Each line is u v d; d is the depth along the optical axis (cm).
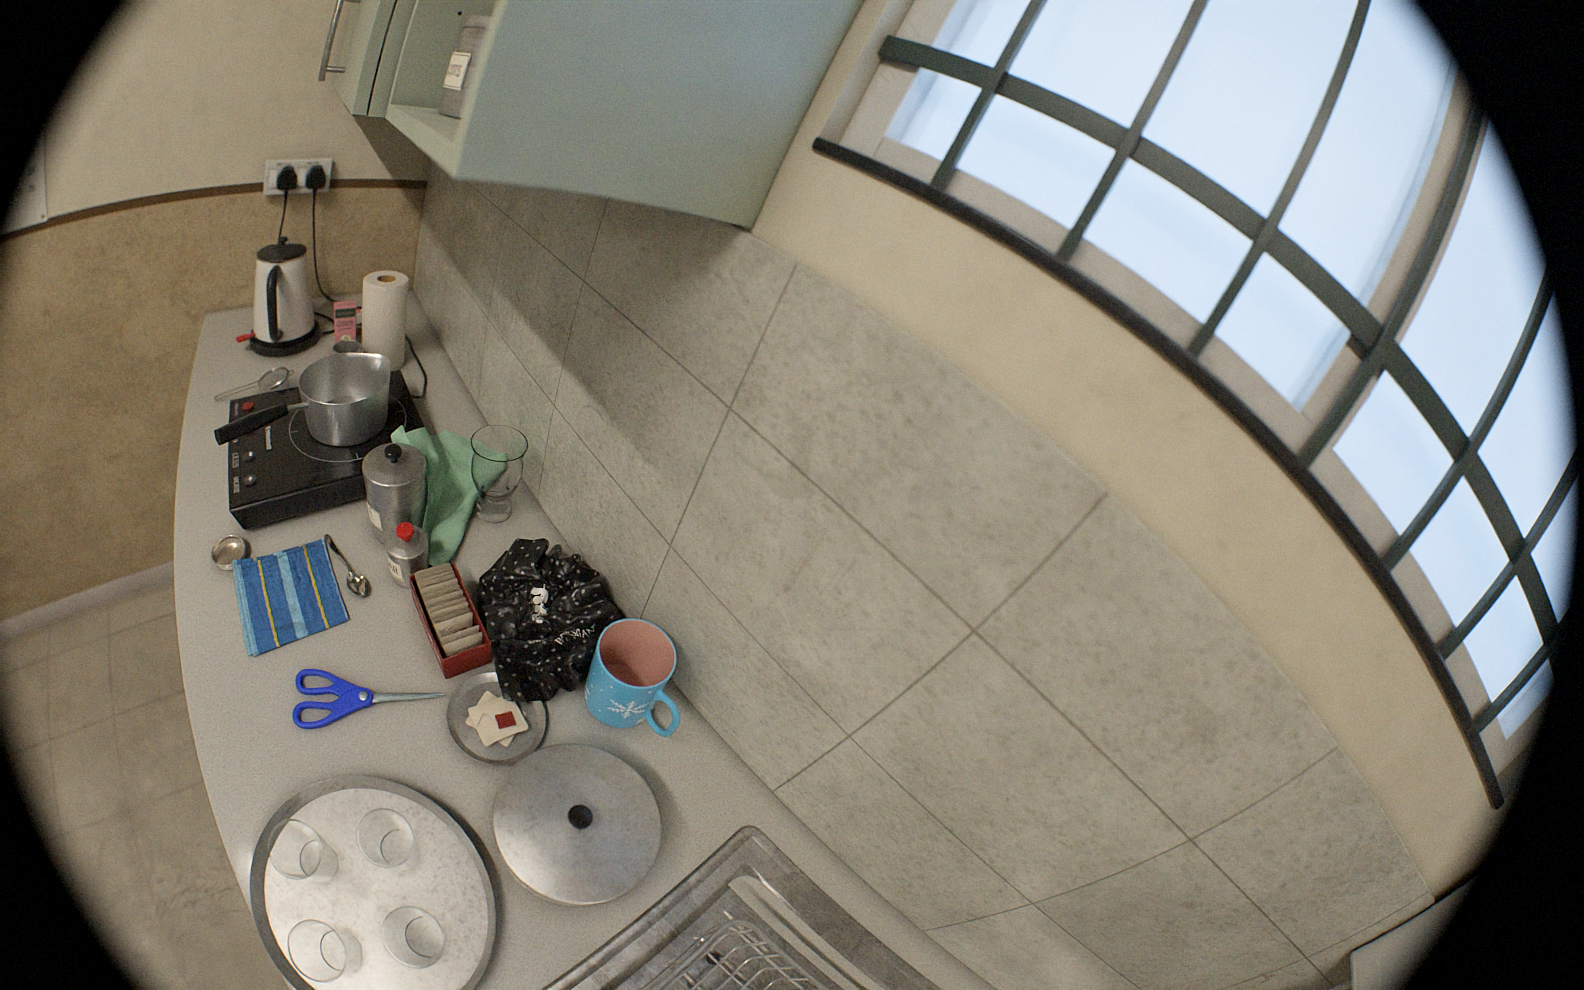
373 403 61.0
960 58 28.1
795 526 45.7
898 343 35.5
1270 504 21.6
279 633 41.3
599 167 27.6
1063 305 28.2
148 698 60.1
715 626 56.7
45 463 35.6
